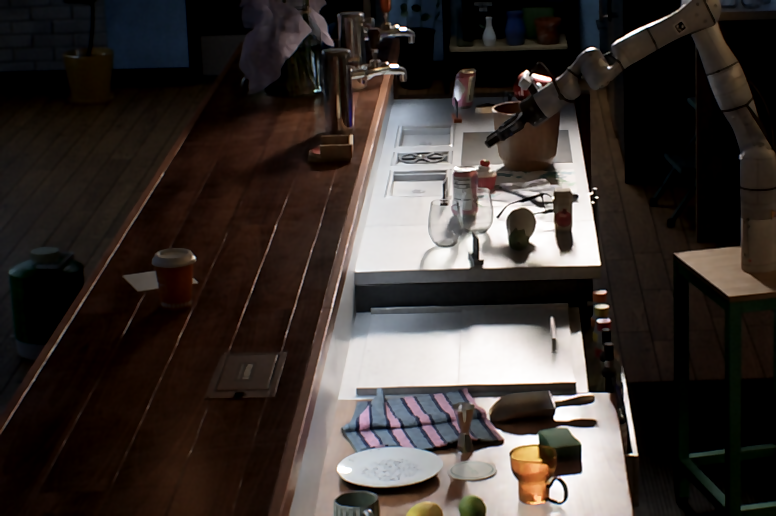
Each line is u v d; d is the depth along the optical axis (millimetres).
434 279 5058
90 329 4054
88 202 9381
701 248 8461
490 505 3923
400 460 4121
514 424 4325
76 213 9204
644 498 6003
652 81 9388
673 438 6452
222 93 6168
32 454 3430
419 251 5202
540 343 4784
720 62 5519
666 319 7590
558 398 4467
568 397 4472
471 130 6475
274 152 5436
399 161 6207
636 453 4554
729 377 5462
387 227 5422
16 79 11825
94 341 3983
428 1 11764
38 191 9593
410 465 4095
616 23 9886
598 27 10924
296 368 3808
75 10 11753
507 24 11438
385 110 6084
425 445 4211
